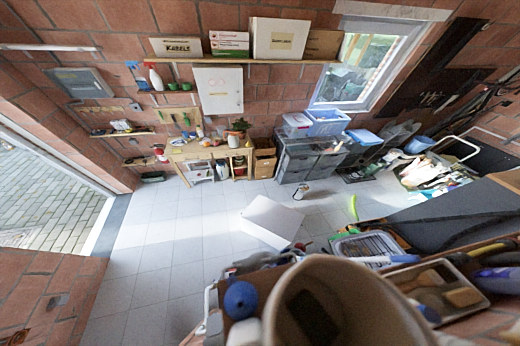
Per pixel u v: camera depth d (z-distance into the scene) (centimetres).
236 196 224.4
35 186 221.7
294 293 37.3
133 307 135.3
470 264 50.4
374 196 235.6
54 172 242.0
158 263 160.0
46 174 238.5
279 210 147.9
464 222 112.2
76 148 147.1
